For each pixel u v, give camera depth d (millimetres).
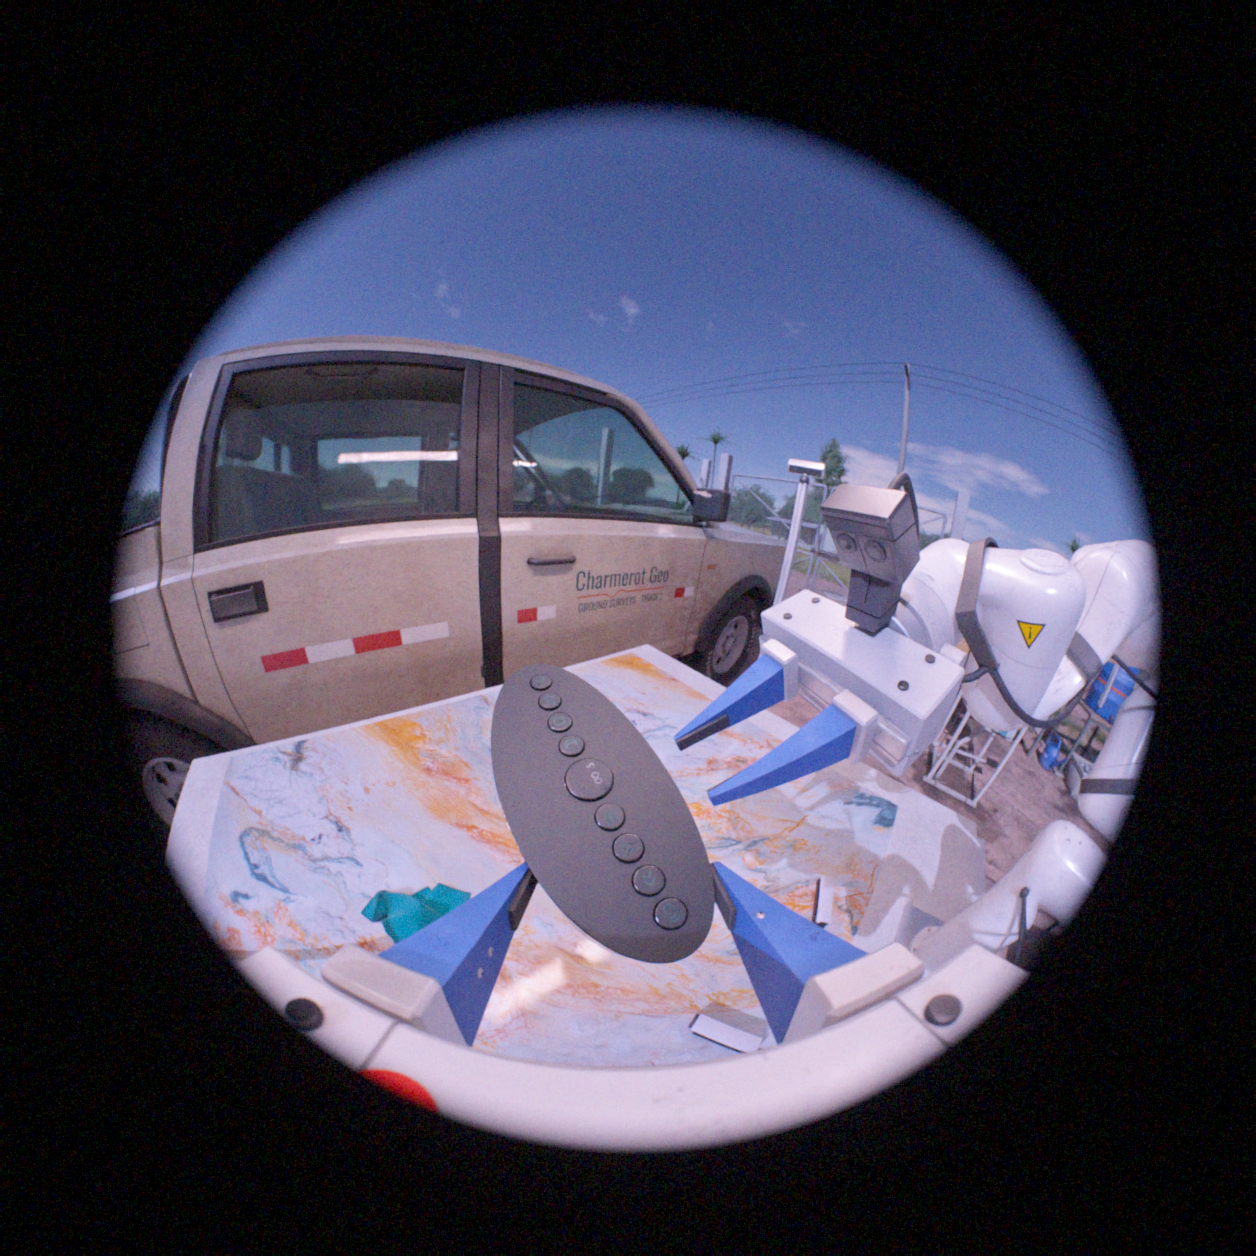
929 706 101
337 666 670
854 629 159
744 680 179
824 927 301
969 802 1194
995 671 127
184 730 305
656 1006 219
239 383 317
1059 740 1195
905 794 561
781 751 133
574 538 1075
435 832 408
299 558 518
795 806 556
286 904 174
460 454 783
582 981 245
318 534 555
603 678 964
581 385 1039
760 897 72
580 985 239
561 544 1054
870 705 131
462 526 828
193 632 316
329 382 619
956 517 2339
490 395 804
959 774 1465
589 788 116
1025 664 107
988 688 139
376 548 661
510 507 923
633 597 1381
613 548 1212
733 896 76
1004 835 881
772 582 2327
